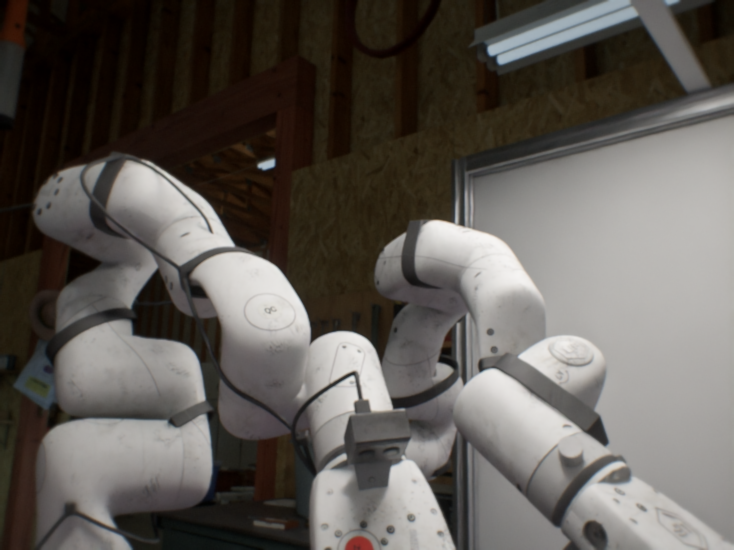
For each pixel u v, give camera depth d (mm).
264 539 1959
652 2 900
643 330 1162
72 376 672
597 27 1745
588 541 462
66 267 4837
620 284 1204
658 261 1167
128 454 629
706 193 1135
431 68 2892
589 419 528
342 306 2749
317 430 528
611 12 1757
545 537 1208
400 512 465
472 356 1364
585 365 578
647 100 2089
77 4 5511
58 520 581
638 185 1216
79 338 697
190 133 3820
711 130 1149
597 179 1271
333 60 3135
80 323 703
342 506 466
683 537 446
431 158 2616
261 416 550
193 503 679
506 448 528
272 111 3351
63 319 721
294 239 3056
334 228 2898
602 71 2361
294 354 520
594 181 1275
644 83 2106
